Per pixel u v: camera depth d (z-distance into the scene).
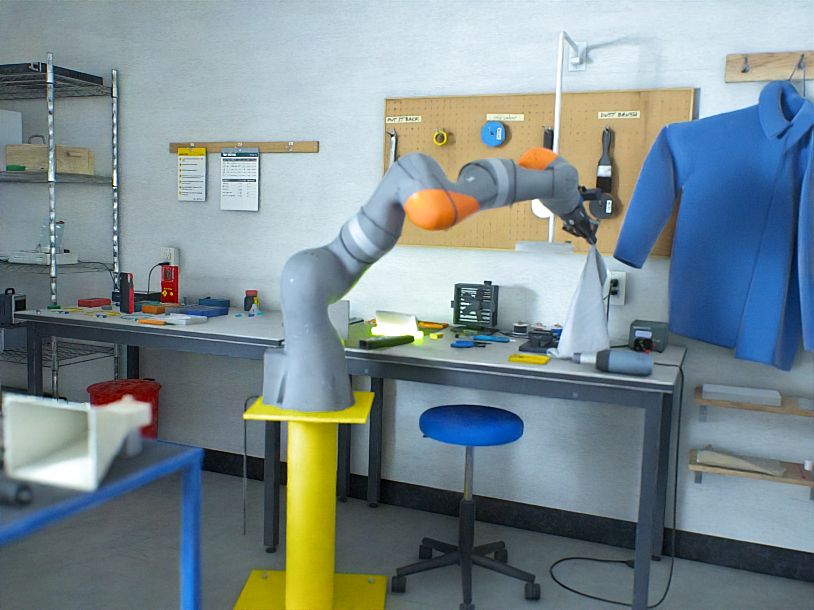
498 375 2.256
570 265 2.804
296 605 2.225
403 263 3.056
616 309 2.755
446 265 2.987
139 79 3.473
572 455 2.862
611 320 2.765
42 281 3.805
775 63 2.479
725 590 2.506
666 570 2.638
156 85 3.440
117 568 2.523
